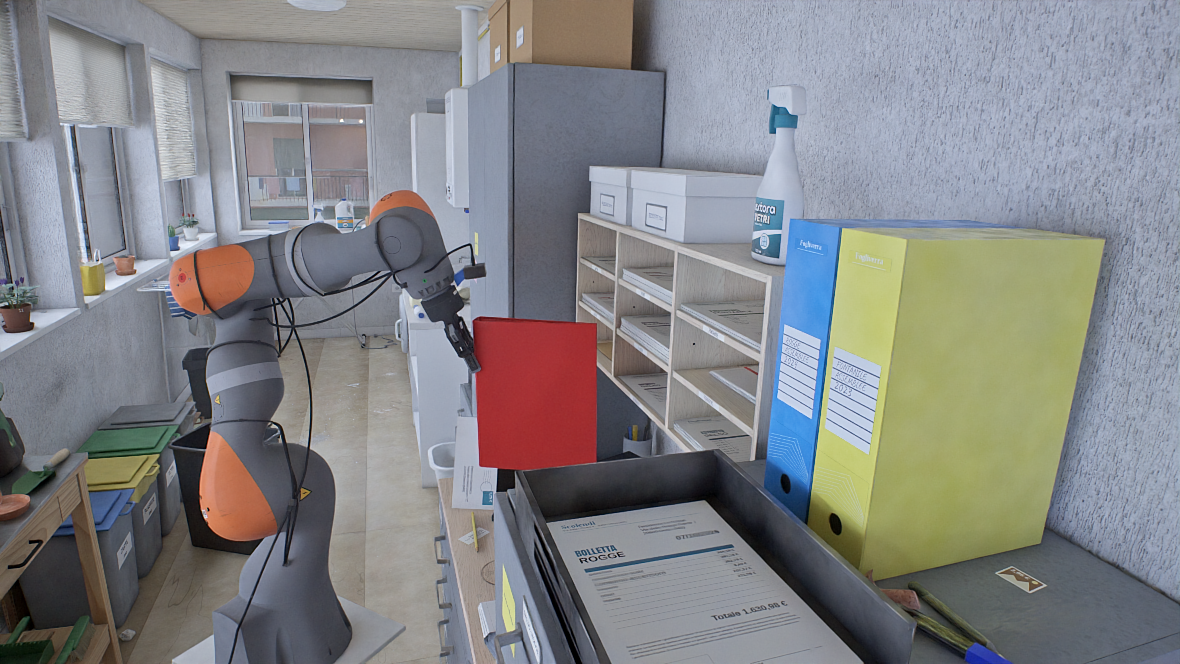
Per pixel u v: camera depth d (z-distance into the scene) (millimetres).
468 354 1351
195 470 2870
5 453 1883
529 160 1765
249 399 1278
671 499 846
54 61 3161
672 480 840
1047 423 720
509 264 1818
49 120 2872
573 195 1822
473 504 1728
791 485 794
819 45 1195
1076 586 688
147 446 2960
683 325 1264
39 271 2999
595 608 632
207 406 4401
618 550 727
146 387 3968
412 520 3299
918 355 638
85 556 2111
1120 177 709
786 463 802
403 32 5170
